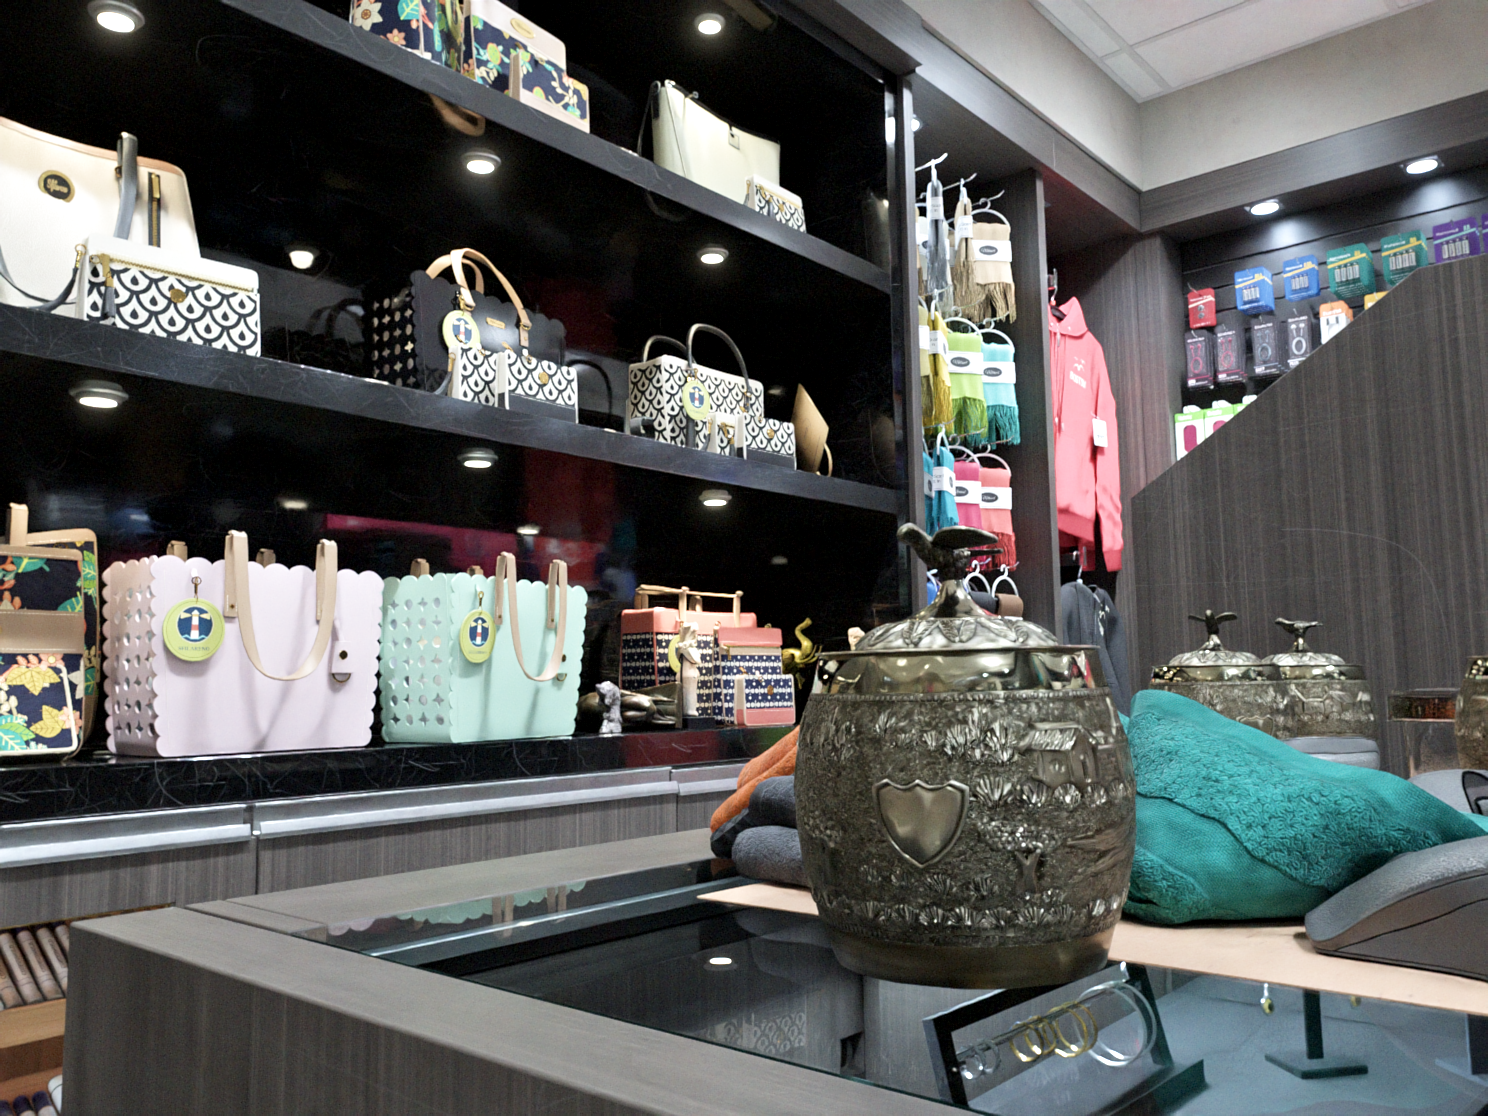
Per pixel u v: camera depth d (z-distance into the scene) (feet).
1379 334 3.047
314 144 6.028
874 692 0.984
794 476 7.415
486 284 7.380
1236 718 2.374
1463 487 2.897
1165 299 11.772
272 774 4.670
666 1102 0.693
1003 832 0.920
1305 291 10.991
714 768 6.607
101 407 4.901
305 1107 0.931
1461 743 1.885
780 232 7.515
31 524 5.309
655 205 6.844
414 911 1.320
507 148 6.100
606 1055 0.783
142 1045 1.132
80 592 4.621
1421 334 2.983
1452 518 2.907
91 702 4.885
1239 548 3.240
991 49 9.521
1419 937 0.981
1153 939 1.108
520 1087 0.762
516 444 5.750
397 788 5.090
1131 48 10.891
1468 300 2.920
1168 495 3.382
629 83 8.523
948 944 0.937
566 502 7.556
